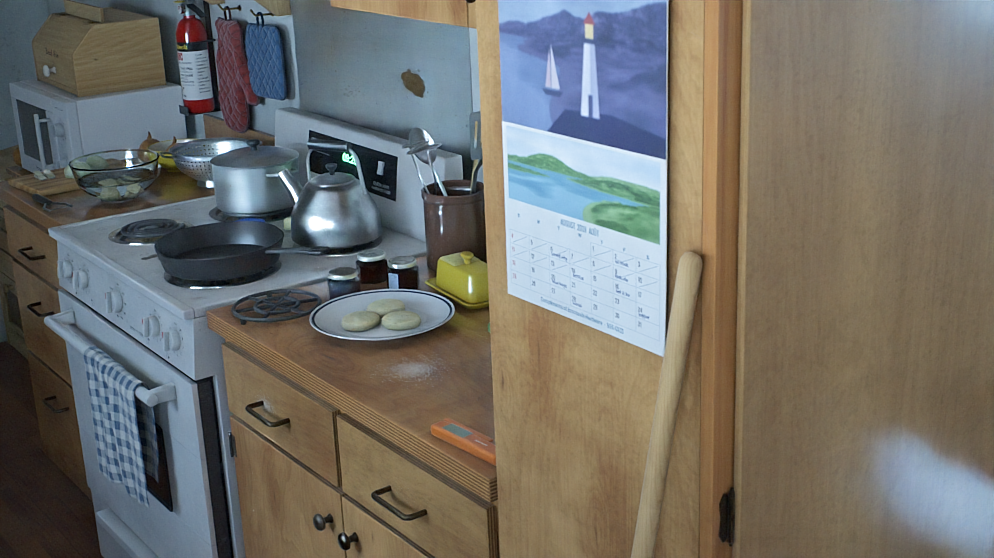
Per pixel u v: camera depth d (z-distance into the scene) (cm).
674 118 134.2
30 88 391.8
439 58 281.2
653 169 136.8
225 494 264.6
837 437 151.5
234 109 358.5
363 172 301.2
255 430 247.9
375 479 210.0
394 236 289.6
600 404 155.0
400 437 197.6
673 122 134.4
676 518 148.2
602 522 159.9
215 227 281.5
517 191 157.0
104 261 279.0
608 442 155.4
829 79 136.1
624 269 144.1
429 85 286.7
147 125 382.3
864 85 139.7
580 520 163.6
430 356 223.2
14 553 347.7
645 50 133.9
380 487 209.2
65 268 300.3
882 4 138.3
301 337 234.1
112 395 269.1
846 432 152.3
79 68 371.5
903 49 142.1
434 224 262.3
